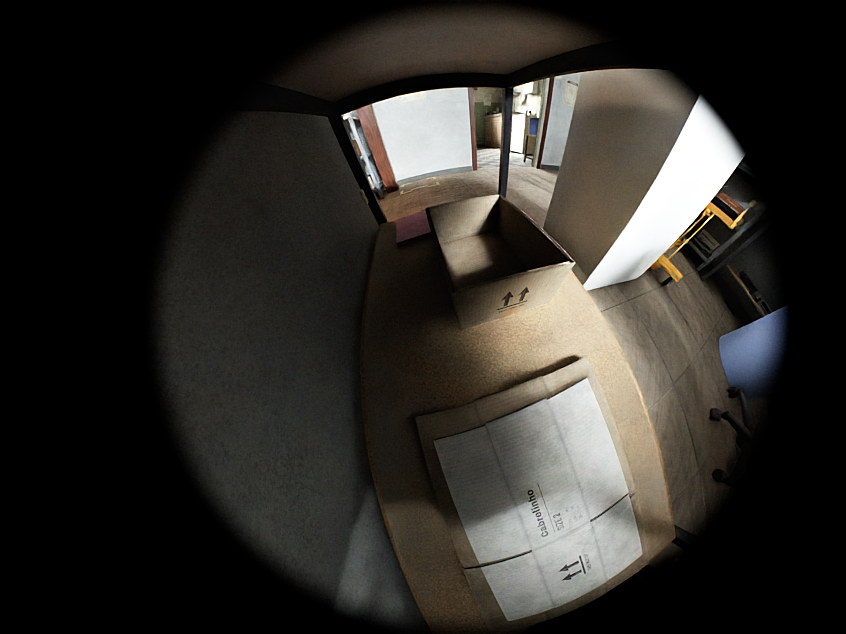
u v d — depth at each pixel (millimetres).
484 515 157
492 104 2273
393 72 143
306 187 233
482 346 328
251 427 84
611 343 299
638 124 111
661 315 494
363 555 97
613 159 218
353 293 436
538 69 133
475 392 286
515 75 191
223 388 67
